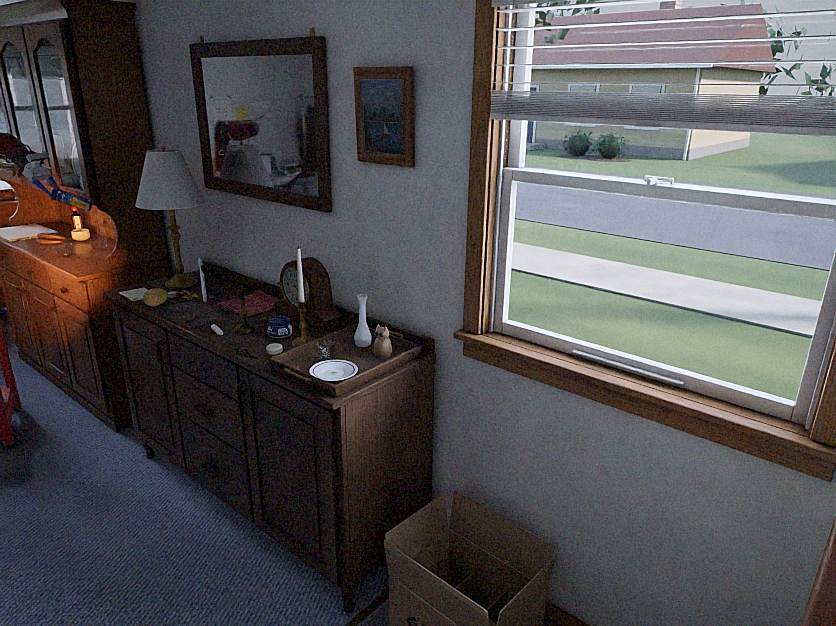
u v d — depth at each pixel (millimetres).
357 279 2278
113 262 2969
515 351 1835
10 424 3235
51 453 2988
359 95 1994
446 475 2243
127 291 2646
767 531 1521
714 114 1326
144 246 3068
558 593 2035
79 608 2110
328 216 2291
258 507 2248
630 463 1725
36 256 3162
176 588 2199
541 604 1885
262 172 2462
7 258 3564
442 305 2033
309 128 2210
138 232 3027
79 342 3143
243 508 2332
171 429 2598
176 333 2265
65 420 3280
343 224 2248
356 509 1959
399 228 2069
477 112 1730
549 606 2061
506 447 2014
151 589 2194
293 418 1933
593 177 1629
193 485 2765
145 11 2735
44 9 2639
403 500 2156
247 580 2239
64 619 2066
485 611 1619
